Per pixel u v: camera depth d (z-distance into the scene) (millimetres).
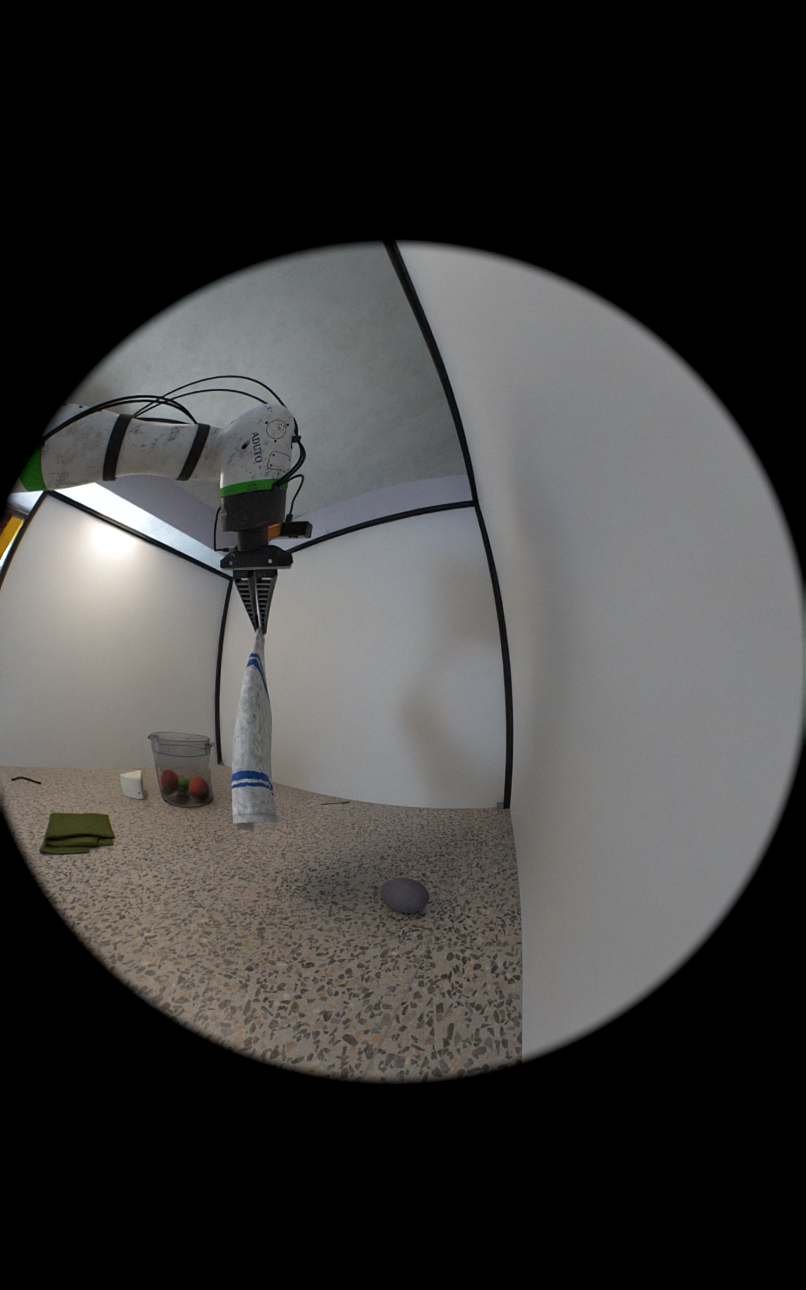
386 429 895
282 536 379
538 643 290
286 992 65
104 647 507
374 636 853
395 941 174
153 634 765
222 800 603
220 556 1399
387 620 846
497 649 713
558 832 158
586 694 138
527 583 305
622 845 57
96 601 451
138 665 682
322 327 269
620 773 80
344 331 305
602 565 93
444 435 922
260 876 287
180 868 213
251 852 361
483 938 158
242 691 338
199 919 125
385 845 471
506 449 196
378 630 852
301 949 139
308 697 909
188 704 938
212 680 1100
